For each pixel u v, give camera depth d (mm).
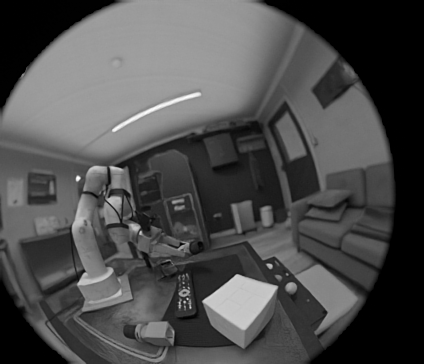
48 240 938
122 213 362
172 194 1822
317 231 552
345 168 534
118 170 410
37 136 666
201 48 619
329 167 787
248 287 148
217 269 360
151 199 2582
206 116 2011
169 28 337
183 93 1320
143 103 1310
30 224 673
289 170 1714
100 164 2564
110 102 1046
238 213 2087
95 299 207
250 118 2203
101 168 359
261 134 2190
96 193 418
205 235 1740
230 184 2323
